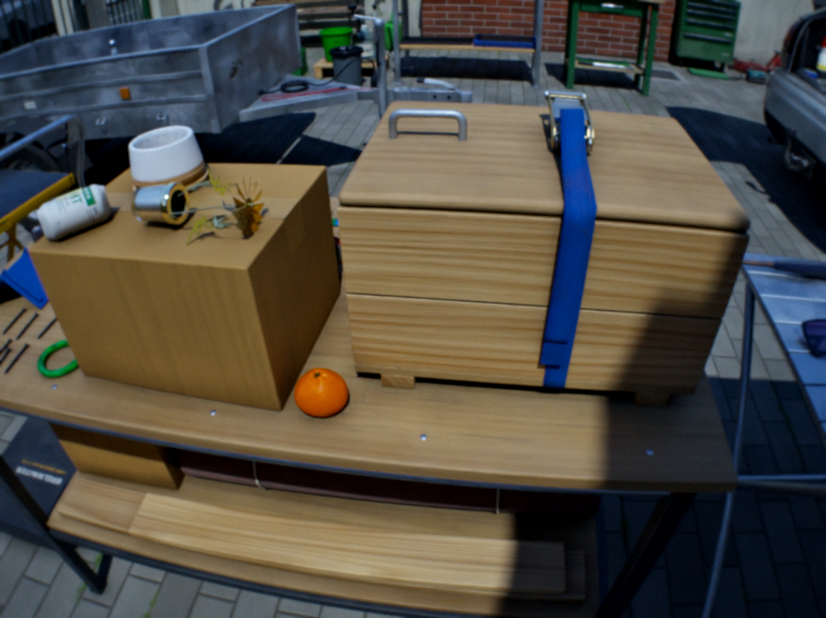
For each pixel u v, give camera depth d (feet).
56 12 14.136
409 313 1.975
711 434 1.942
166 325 1.962
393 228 1.778
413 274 1.873
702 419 2.004
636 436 1.964
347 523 3.380
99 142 9.645
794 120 8.309
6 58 10.023
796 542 3.941
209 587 3.963
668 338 1.872
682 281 1.728
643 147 2.020
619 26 17.000
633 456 1.893
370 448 1.976
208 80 7.221
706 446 1.900
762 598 3.602
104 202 1.970
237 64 7.985
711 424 1.981
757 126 12.338
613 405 2.093
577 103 2.082
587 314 1.864
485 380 2.114
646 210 1.622
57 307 2.050
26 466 4.490
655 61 17.443
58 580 3.887
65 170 7.676
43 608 3.666
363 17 7.997
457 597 2.965
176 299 1.870
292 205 2.044
